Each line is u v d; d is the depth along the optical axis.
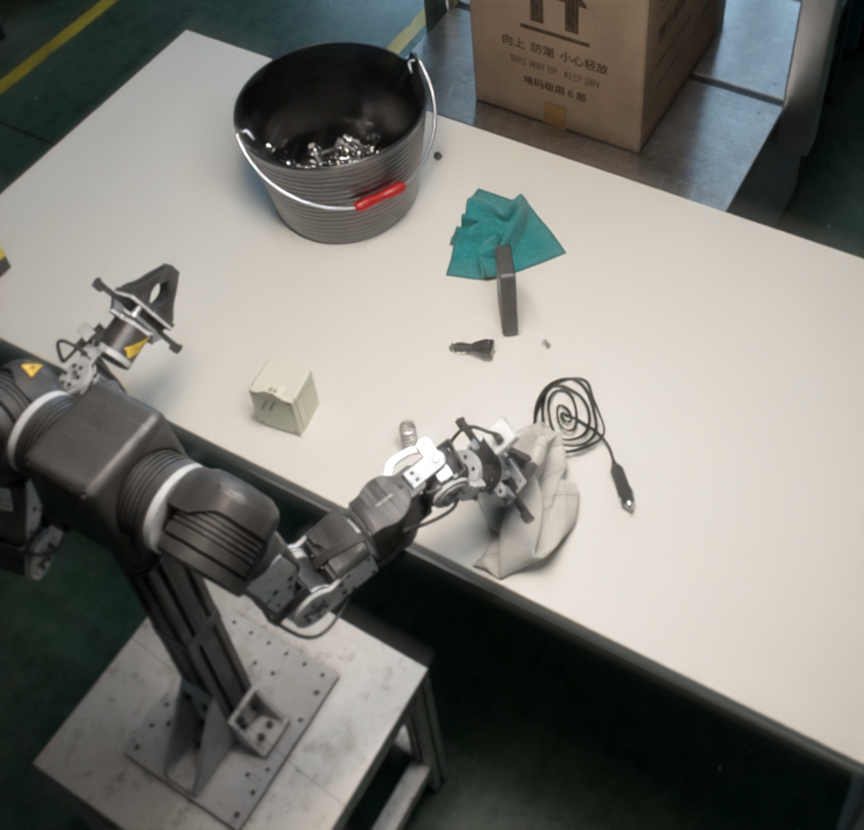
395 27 3.757
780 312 1.934
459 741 2.201
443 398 1.839
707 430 1.780
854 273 1.987
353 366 1.889
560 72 2.314
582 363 1.876
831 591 1.594
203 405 1.846
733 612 1.578
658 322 1.929
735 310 1.941
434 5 2.731
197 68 2.442
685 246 2.044
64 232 2.123
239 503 1.206
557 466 1.719
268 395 1.744
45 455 1.231
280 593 1.334
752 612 1.577
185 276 2.038
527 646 2.324
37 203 2.178
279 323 1.957
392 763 2.178
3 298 2.018
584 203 2.126
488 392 1.844
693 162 2.333
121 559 1.281
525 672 2.287
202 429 1.815
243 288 2.014
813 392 1.821
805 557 1.630
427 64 2.581
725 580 1.611
